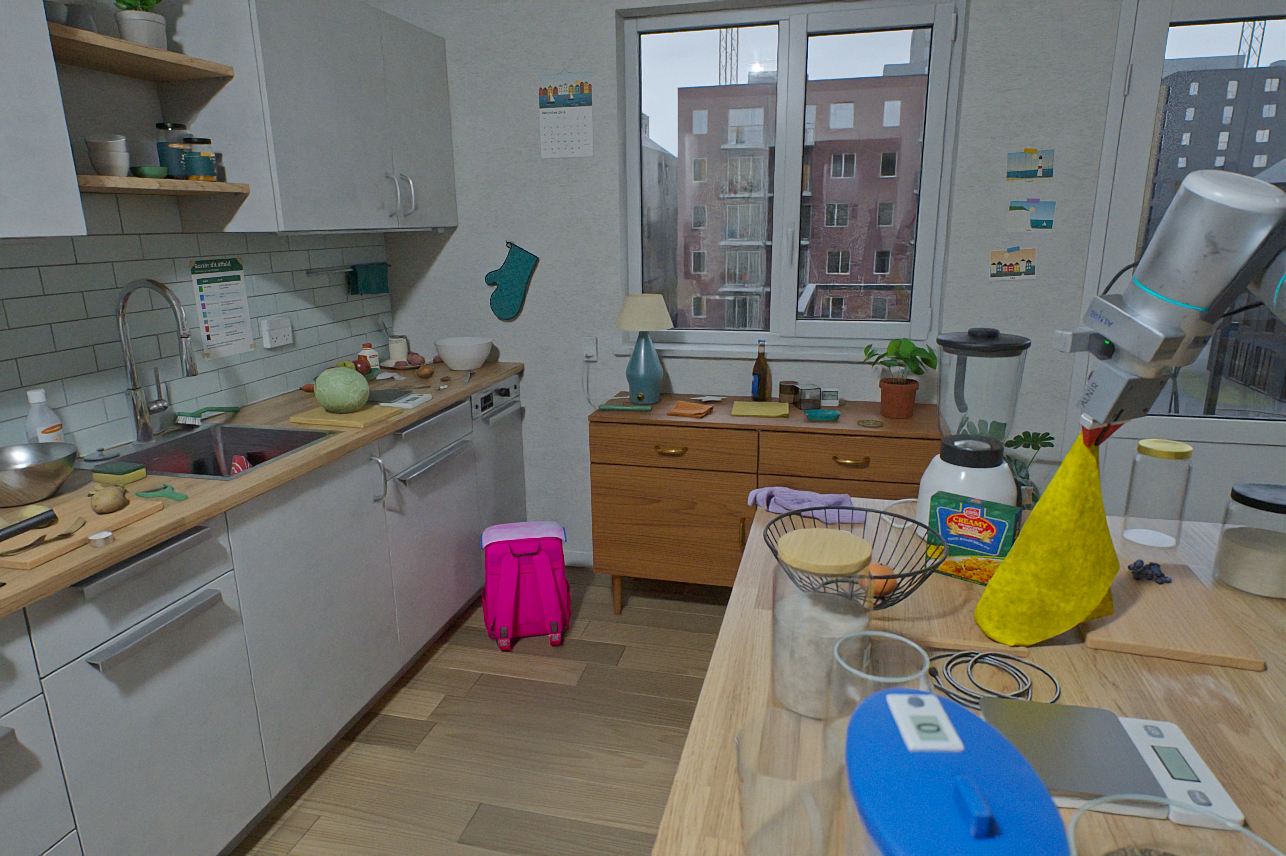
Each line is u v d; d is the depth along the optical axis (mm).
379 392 2590
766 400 2951
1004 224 2668
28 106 1487
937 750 478
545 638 2837
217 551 1702
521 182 3053
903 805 437
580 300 3116
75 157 1948
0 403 1794
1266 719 900
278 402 2580
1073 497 1002
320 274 2868
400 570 2436
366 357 3040
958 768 463
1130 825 747
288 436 2230
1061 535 1009
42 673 1334
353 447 2122
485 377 2945
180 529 1571
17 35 1460
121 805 1500
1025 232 2658
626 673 2610
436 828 1954
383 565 2341
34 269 1853
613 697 2480
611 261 3044
